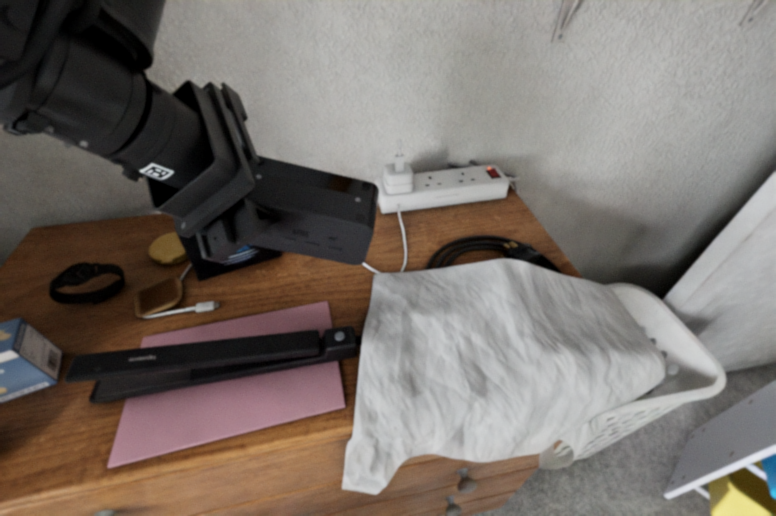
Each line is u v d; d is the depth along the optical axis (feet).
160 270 1.769
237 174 0.826
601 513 3.374
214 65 1.713
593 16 1.889
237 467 1.333
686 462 3.499
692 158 2.722
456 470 1.971
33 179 1.923
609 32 1.961
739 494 2.826
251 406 1.280
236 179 0.824
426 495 2.246
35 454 1.195
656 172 2.750
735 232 2.455
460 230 1.966
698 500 3.452
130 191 2.063
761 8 2.020
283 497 1.699
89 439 1.224
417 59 1.863
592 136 2.407
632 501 3.441
